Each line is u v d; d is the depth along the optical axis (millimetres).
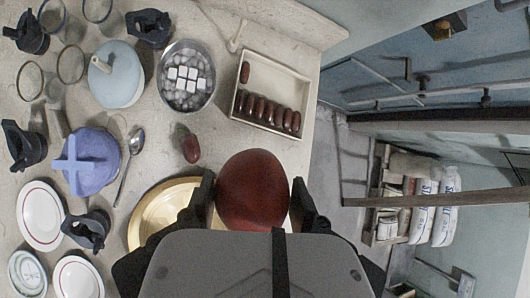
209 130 394
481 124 712
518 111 535
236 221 139
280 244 84
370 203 1380
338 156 1644
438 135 1017
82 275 304
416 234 1569
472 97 645
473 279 1449
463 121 800
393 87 818
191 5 363
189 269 70
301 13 351
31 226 259
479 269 1457
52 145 280
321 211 1612
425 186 1560
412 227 1618
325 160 1596
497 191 628
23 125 254
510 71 398
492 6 267
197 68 355
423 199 996
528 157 785
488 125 679
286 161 459
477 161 1491
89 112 306
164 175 366
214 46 386
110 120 323
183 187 377
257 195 134
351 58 700
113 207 331
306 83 454
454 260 1730
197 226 107
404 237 1743
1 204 238
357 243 1807
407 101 946
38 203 268
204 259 75
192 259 74
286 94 447
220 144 403
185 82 337
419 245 2184
